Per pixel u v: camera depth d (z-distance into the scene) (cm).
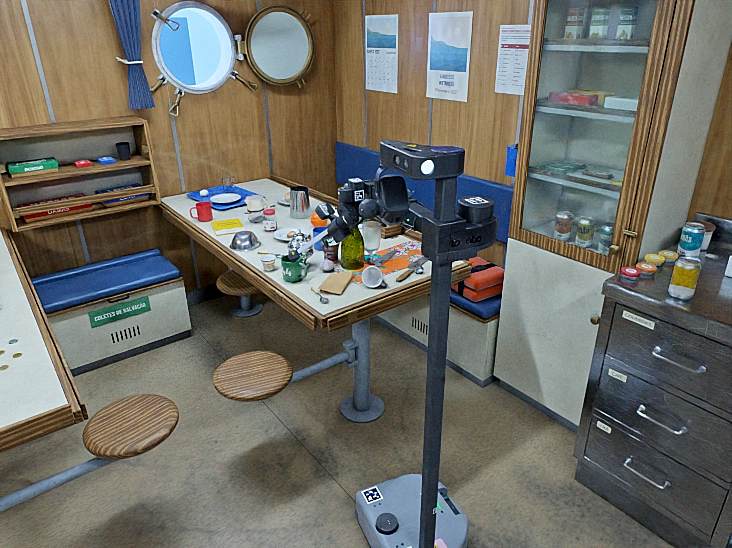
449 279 124.4
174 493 206.5
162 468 218.4
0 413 137.1
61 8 254.2
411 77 300.1
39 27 251.5
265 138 341.0
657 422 165.5
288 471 215.9
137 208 306.3
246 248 234.8
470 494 204.1
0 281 209.6
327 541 186.3
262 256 228.9
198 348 300.0
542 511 196.5
